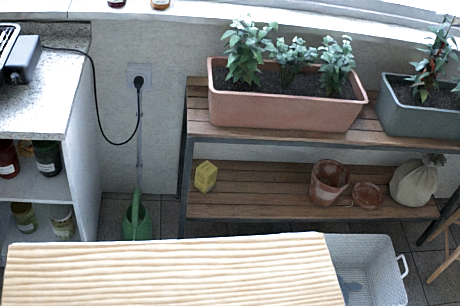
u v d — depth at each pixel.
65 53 1.341
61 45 1.369
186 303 0.925
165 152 1.898
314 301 0.970
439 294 1.911
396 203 1.919
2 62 1.101
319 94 1.438
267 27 1.296
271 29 1.423
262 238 1.071
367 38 1.471
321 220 1.829
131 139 1.824
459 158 2.105
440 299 1.893
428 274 1.984
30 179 1.470
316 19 1.468
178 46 1.516
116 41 1.475
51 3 1.321
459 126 1.521
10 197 1.404
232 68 1.359
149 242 1.041
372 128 1.554
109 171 1.956
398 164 2.093
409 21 1.549
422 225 2.192
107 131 1.779
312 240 1.087
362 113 1.605
